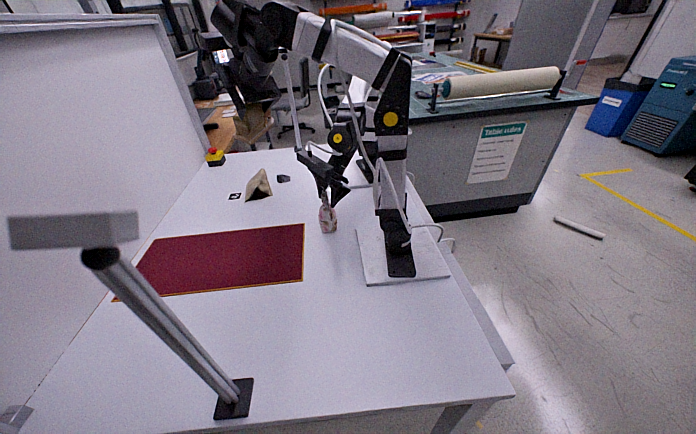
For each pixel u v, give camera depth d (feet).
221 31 1.525
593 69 18.495
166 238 2.786
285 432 3.601
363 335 1.811
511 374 3.952
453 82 4.532
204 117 5.349
